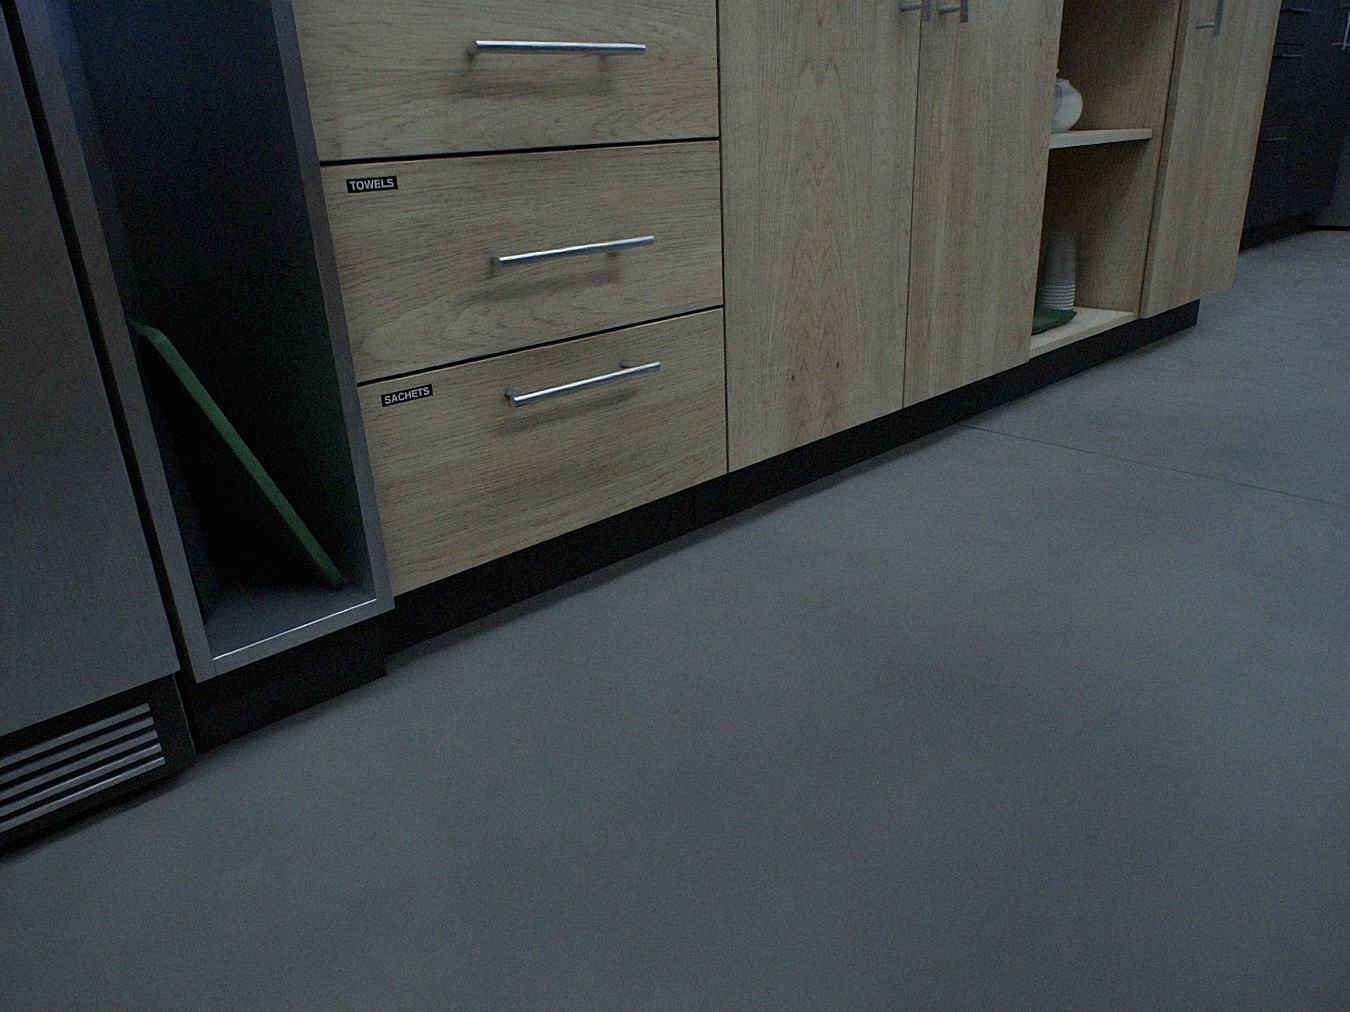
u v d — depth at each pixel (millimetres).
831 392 1402
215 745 936
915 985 645
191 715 923
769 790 839
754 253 1223
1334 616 1072
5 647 730
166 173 1071
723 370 1238
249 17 798
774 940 686
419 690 1017
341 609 941
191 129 974
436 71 884
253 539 1118
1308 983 632
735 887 735
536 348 1036
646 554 1312
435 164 905
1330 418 1721
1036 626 1082
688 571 1256
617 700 982
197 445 1007
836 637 1080
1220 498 1402
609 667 1042
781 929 695
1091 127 2042
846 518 1397
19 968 694
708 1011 634
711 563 1276
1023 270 1685
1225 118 2108
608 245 1011
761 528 1377
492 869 765
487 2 900
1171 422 1742
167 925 725
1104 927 683
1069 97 1898
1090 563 1224
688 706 966
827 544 1315
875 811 808
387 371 925
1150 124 1956
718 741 909
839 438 1561
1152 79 1930
